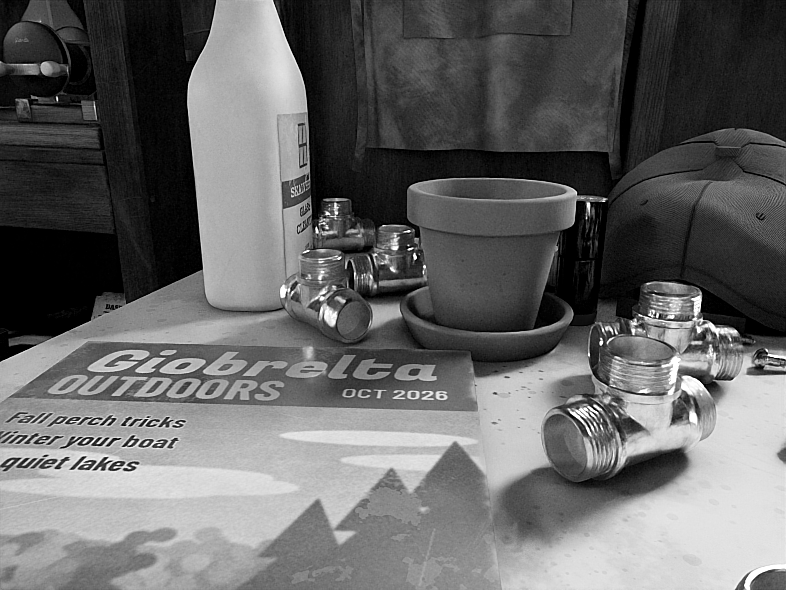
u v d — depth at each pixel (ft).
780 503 0.723
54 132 1.972
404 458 0.759
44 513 0.661
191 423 0.837
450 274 1.093
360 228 1.784
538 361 1.094
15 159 1.991
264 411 0.869
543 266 1.097
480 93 3.151
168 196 2.016
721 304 1.396
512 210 0.999
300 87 1.340
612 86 2.962
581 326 1.260
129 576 0.576
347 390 0.931
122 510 0.665
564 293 1.251
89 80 2.151
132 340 1.178
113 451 0.772
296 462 0.750
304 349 1.078
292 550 0.607
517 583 0.601
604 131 3.060
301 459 0.756
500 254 1.046
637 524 0.684
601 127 3.070
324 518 0.652
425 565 0.589
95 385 0.942
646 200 1.293
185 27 3.563
